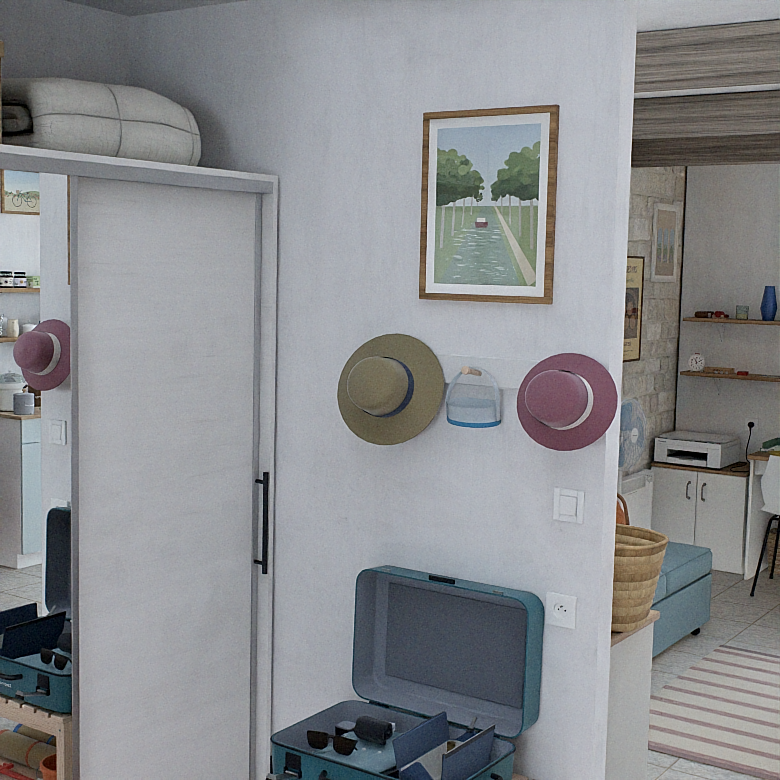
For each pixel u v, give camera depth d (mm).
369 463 3352
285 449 3520
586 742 3033
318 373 3431
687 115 5149
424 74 3163
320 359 3423
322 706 3509
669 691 5205
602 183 2902
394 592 3317
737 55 3638
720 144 6570
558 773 3084
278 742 2984
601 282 2922
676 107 5174
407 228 3226
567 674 3050
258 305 3472
